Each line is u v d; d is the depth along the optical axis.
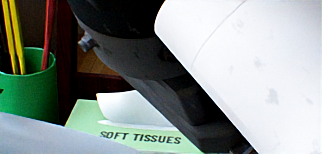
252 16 0.323
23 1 1.862
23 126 0.773
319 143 0.309
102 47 0.451
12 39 1.009
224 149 0.516
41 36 1.983
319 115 0.310
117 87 1.490
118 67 0.463
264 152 0.333
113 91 1.496
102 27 0.427
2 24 1.061
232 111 0.336
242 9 0.324
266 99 0.320
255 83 0.322
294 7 0.323
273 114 0.320
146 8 0.407
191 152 0.984
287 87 0.316
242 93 0.327
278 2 0.323
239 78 0.326
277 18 0.321
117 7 0.408
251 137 0.335
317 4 0.327
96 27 0.431
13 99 1.049
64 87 1.499
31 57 1.103
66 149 0.774
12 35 1.006
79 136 0.806
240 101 0.329
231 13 0.325
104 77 1.489
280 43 0.318
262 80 0.320
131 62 0.450
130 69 0.458
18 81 1.035
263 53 0.320
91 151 0.792
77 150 0.782
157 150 0.988
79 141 0.795
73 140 0.792
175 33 0.342
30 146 0.754
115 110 1.033
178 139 1.008
